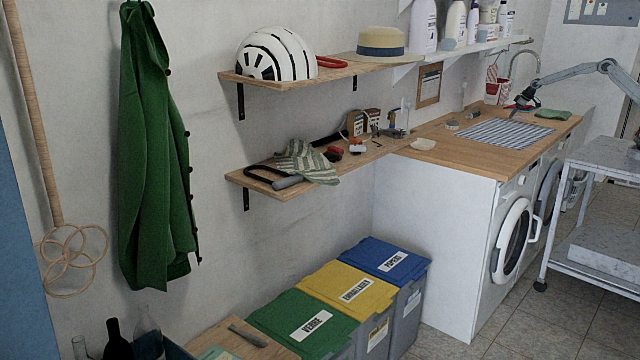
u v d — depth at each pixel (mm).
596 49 3811
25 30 1035
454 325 2320
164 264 1240
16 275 450
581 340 2343
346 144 1899
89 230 1263
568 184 3573
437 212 2196
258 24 1537
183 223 1274
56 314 1253
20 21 1023
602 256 2488
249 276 1819
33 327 476
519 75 3767
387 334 1998
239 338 1652
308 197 1987
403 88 2380
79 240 1249
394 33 1725
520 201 2258
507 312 2530
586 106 3388
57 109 1125
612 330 2417
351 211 2289
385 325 1951
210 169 1533
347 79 1992
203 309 1670
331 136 1909
